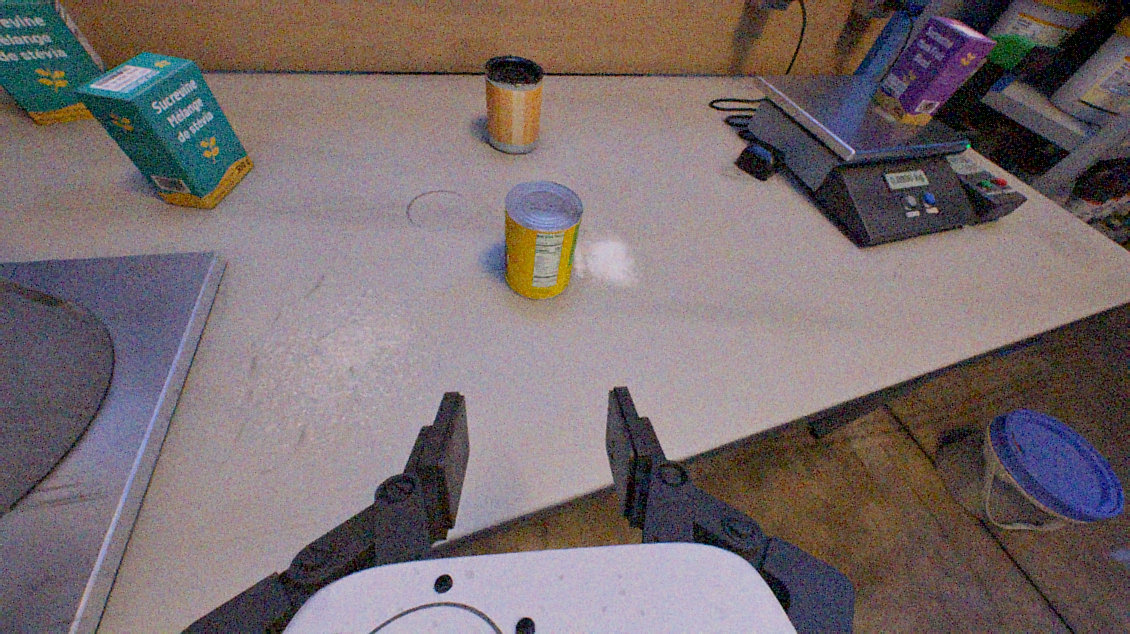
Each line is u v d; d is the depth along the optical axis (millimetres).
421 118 616
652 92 800
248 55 606
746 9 806
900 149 584
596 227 522
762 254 540
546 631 69
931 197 610
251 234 430
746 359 428
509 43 712
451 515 125
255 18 576
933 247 613
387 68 680
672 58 836
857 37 949
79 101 486
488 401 356
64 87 472
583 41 751
